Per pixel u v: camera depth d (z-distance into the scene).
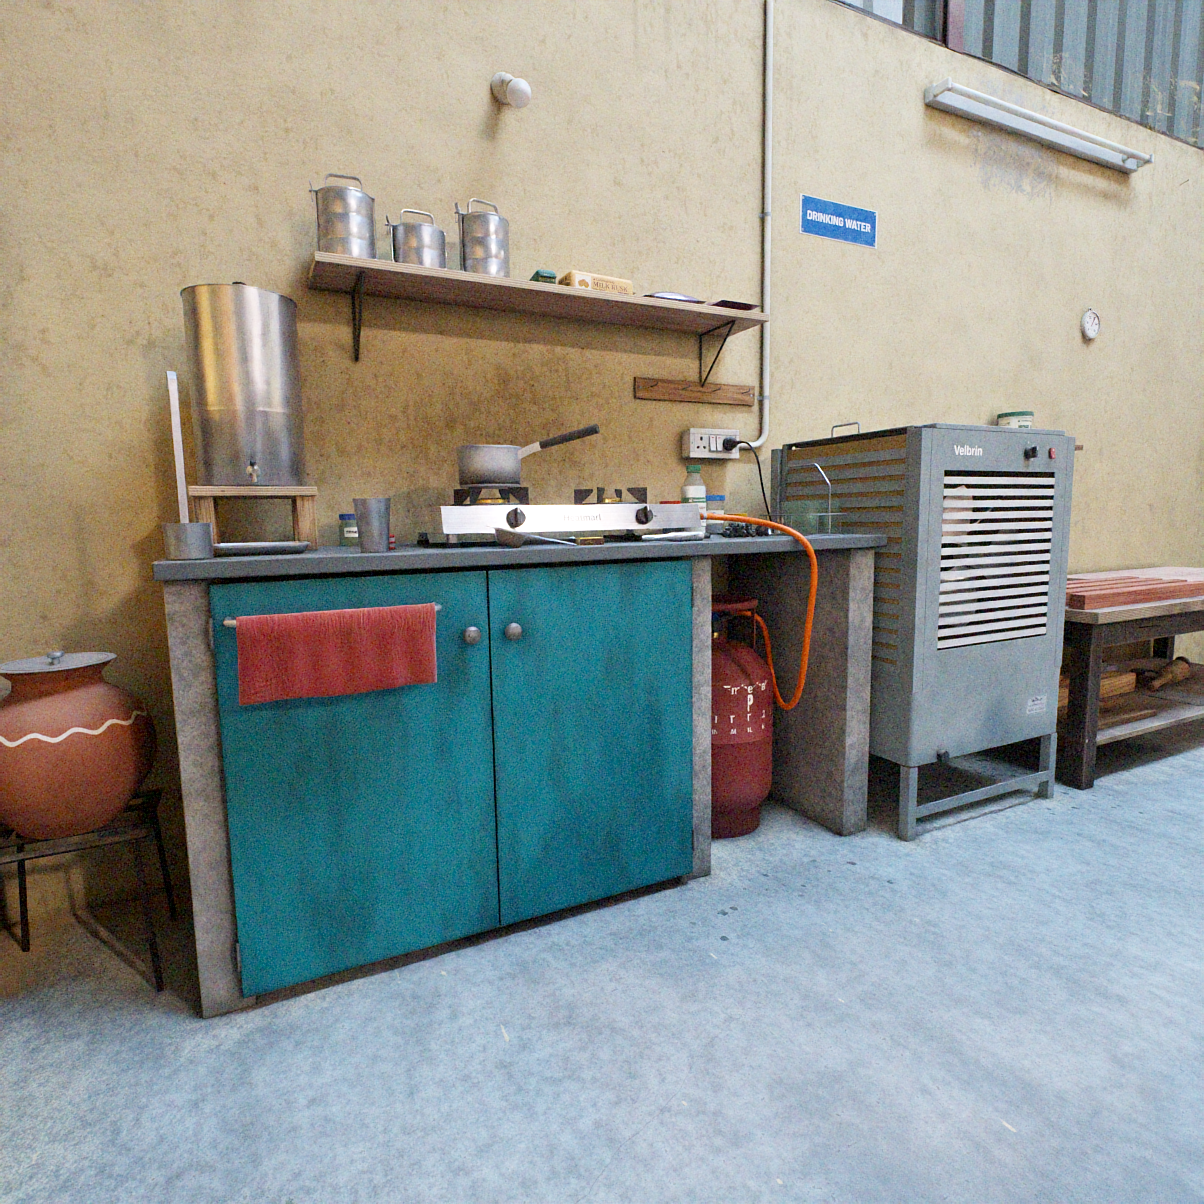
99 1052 1.151
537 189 1.859
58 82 1.410
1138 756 2.434
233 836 1.196
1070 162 2.790
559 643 1.428
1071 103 2.757
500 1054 1.131
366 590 1.252
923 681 1.797
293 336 1.453
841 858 1.753
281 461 1.428
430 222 1.749
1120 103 3.052
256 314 1.373
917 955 1.365
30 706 1.213
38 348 1.437
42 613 1.483
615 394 2.017
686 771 1.599
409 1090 1.063
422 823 1.339
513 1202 0.886
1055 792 2.137
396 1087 1.069
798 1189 0.896
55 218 1.429
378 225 1.697
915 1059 1.106
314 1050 1.147
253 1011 1.241
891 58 2.340
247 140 1.561
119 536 1.530
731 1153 0.949
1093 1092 1.037
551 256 1.894
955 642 1.836
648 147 1.987
